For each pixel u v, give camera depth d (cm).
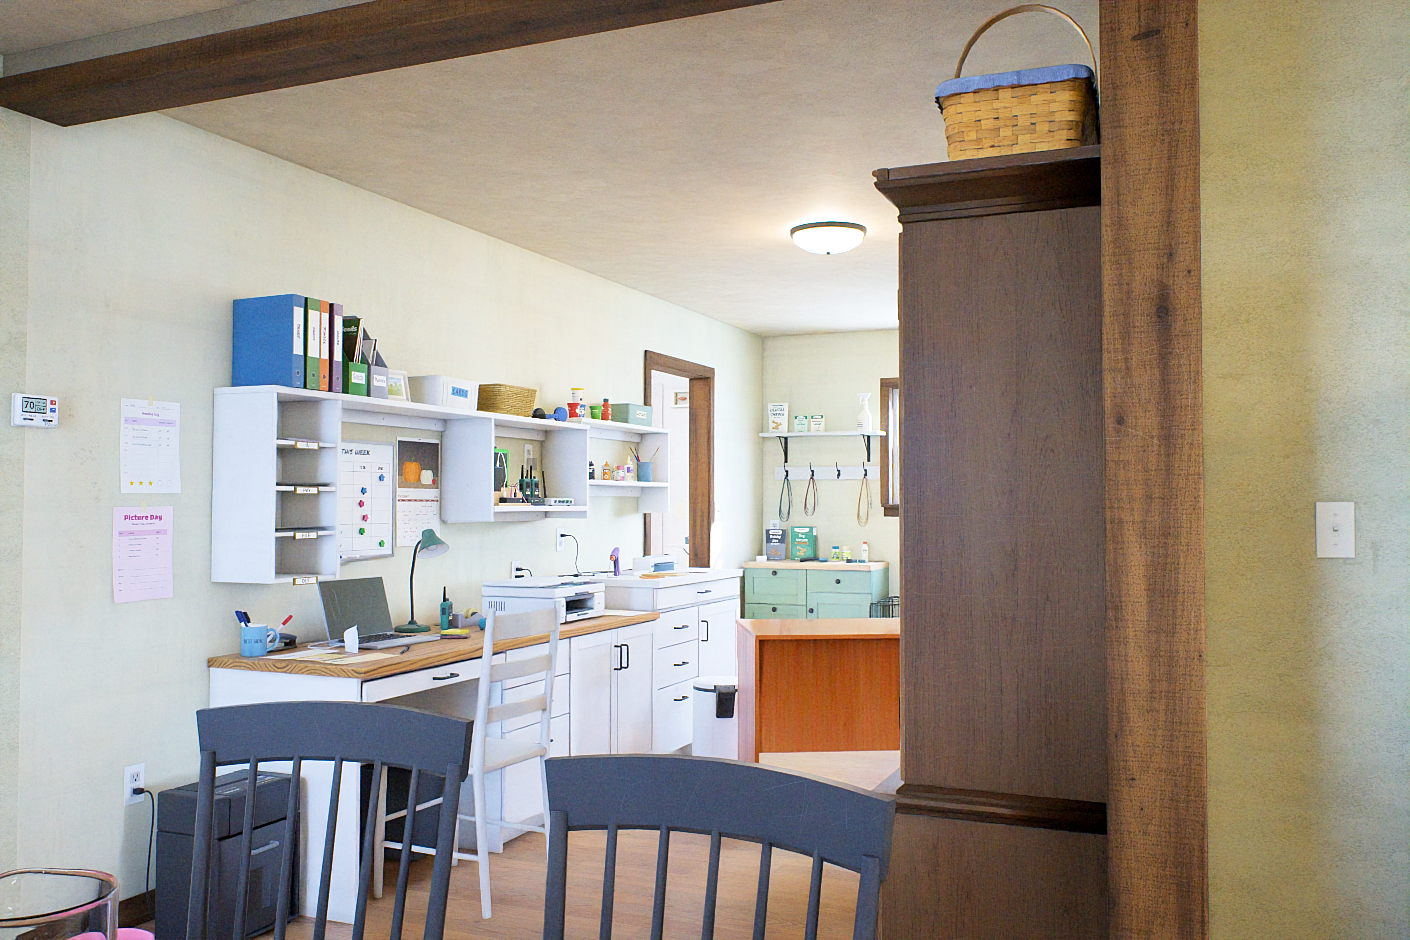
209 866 165.9
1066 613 211.6
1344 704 237.9
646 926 350.3
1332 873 237.9
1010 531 215.9
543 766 390.1
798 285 645.0
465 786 429.6
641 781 133.6
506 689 426.3
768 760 577.1
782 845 125.8
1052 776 211.8
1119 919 195.4
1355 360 238.9
